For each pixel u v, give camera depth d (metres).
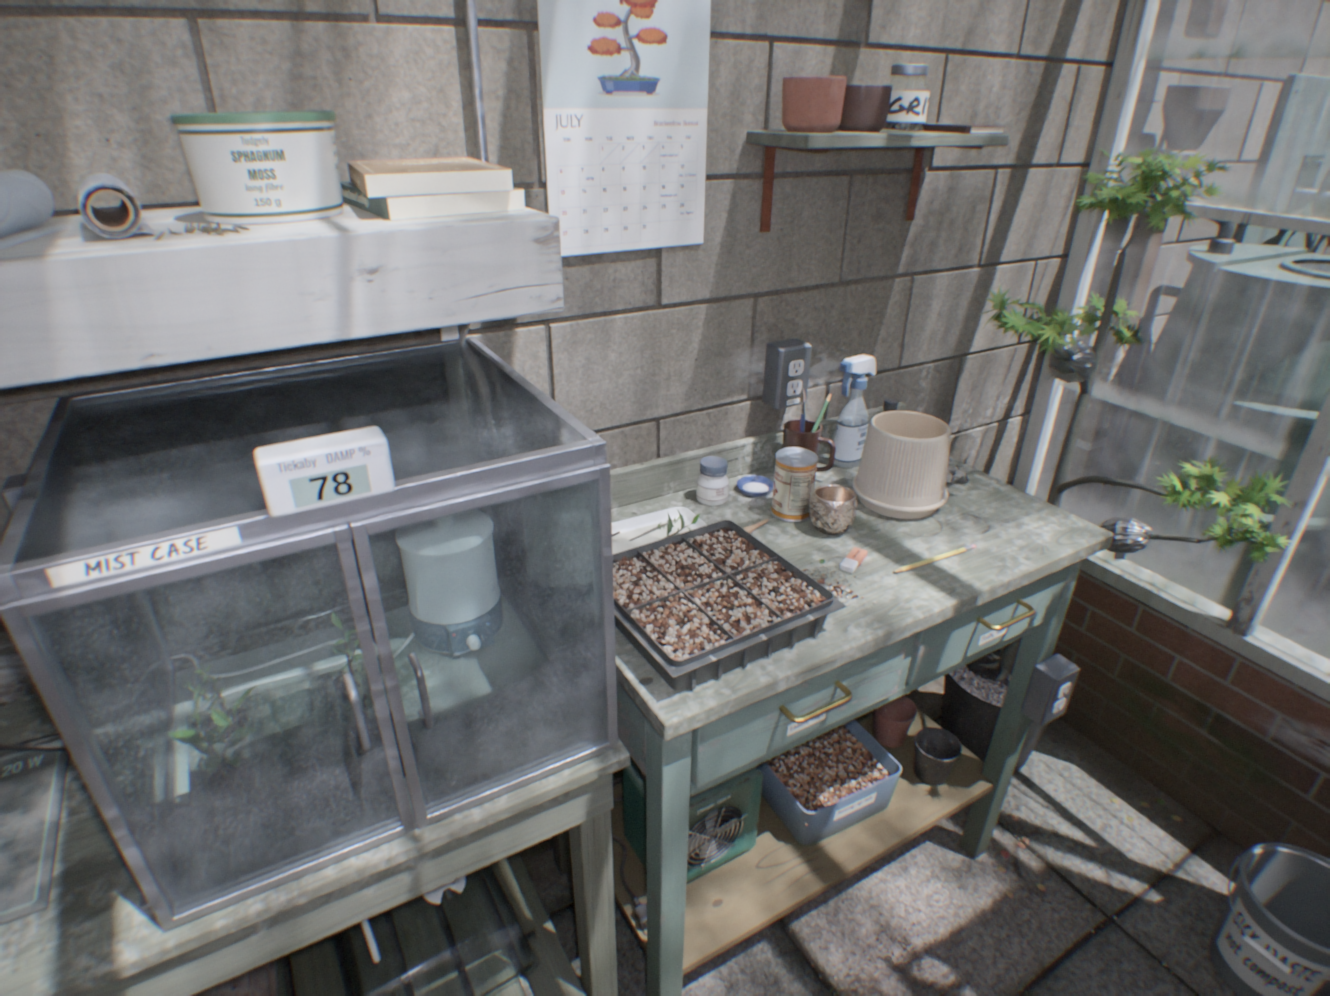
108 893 0.742
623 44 1.045
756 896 1.348
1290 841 1.600
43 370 0.615
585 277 1.171
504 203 0.815
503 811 0.849
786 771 1.512
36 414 0.883
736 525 1.175
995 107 1.446
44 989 0.656
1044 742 1.997
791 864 1.406
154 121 0.827
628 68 1.063
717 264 1.278
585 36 1.015
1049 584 1.280
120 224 0.674
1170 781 1.820
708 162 1.191
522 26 0.982
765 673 0.961
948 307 1.615
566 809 0.920
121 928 0.710
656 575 1.059
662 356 1.299
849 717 1.142
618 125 1.090
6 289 0.581
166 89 0.820
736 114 1.180
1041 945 1.504
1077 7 1.447
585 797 0.928
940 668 1.207
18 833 0.796
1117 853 1.693
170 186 0.859
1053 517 1.328
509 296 0.793
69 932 0.704
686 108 1.131
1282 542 1.333
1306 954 1.272
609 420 1.299
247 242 0.653
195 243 0.641
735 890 1.359
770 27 1.148
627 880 1.375
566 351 1.204
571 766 0.901
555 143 1.056
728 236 1.266
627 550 1.106
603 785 0.936
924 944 1.509
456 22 0.942
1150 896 1.596
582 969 1.160
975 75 1.389
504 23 0.970
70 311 0.608
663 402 1.340
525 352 1.171
